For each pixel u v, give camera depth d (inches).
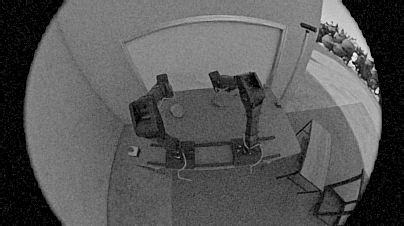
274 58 28.78
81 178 23.20
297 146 22.05
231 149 25.11
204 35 24.87
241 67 33.23
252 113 15.18
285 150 22.29
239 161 22.00
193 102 36.66
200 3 20.46
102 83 39.33
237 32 23.59
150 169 36.02
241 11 21.97
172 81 37.87
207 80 38.01
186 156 23.71
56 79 13.83
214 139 27.36
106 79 38.12
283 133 25.48
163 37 24.47
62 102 19.46
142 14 20.58
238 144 24.66
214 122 30.70
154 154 25.87
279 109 31.05
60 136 17.19
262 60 30.18
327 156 23.49
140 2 16.77
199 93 39.36
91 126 39.28
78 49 19.82
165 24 20.54
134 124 11.12
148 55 28.55
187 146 25.73
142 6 18.20
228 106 34.00
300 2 11.67
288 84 24.30
